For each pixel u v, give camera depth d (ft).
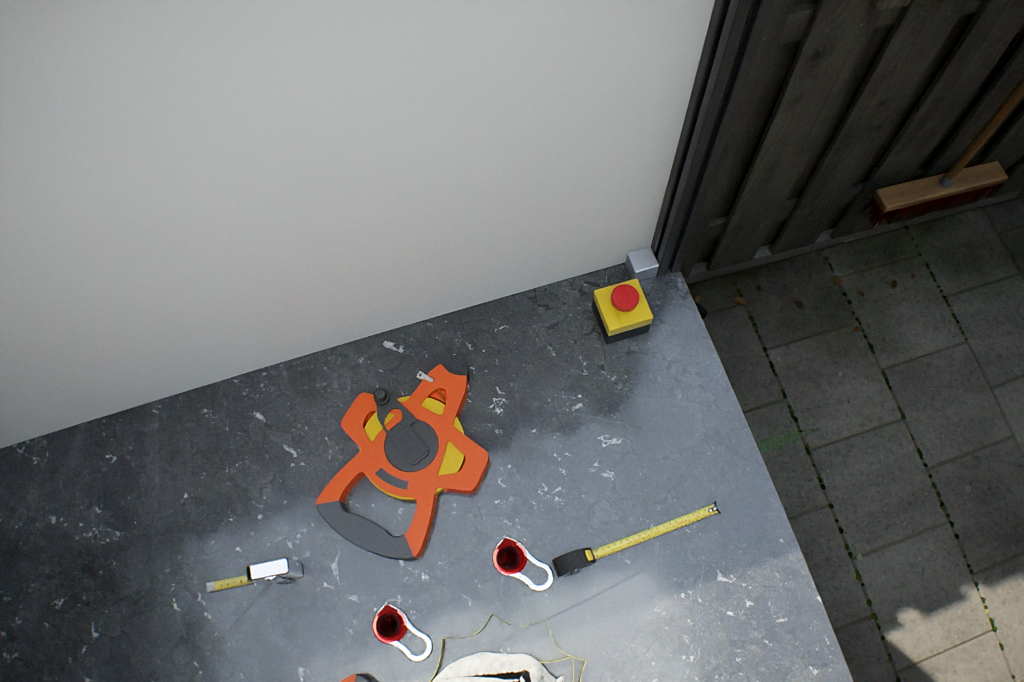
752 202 5.481
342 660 2.965
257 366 3.444
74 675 2.919
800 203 5.747
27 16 1.453
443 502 3.223
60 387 2.997
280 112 2.026
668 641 2.985
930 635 5.402
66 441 3.338
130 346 2.896
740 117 4.385
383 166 2.405
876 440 6.029
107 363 2.954
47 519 3.190
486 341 3.517
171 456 3.309
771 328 6.437
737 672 2.930
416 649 2.984
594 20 2.082
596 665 2.953
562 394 3.411
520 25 2.016
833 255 6.718
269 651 2.977
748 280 6.618
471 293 3.462
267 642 2.992
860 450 5.998
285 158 2.210
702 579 3.082
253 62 1.828
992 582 5.543
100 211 2.124
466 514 3.202
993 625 5.401
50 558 3.119
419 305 3.406
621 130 2.635
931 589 5.541
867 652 5.373
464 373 3.363
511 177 2.698
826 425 6.087
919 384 6.217
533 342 3.512
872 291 6.570
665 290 3.612
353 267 2.921
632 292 3.321
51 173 1.908
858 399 6.170
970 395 6.169
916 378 6.239
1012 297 6.537
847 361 6.306
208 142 2.033
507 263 3.302
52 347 2.698
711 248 6.310
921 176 5.979
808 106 4.466
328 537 3.166
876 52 4.289
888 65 4.262
